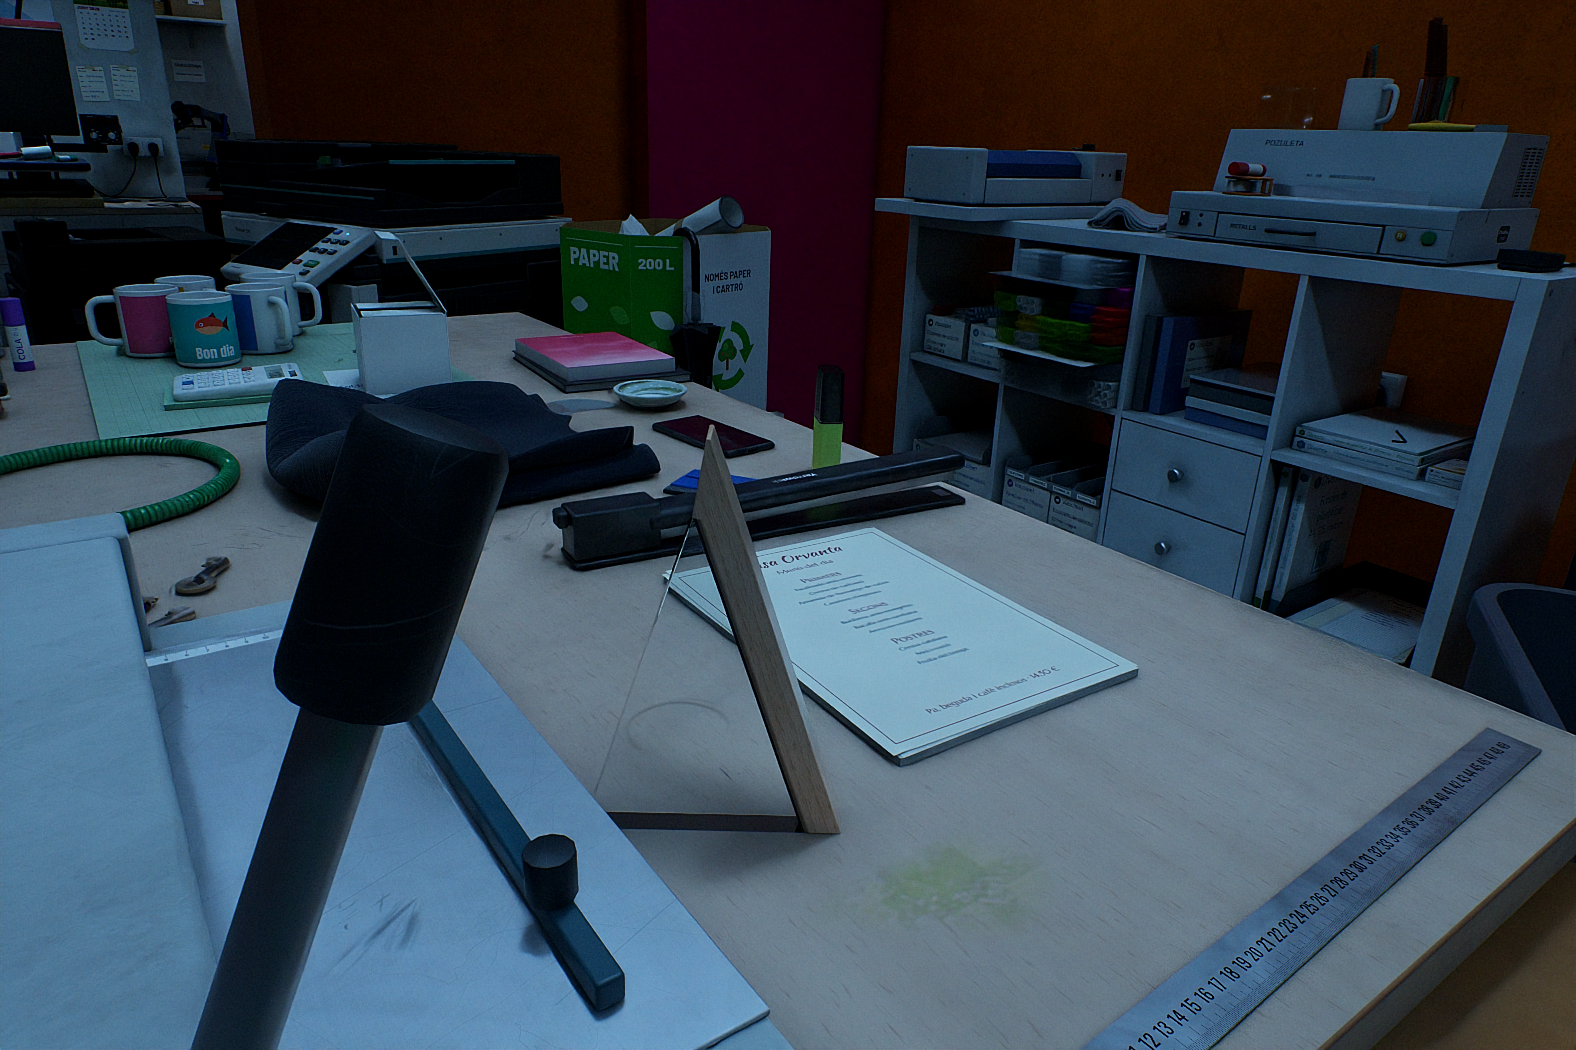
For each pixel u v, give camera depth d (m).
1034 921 0.465
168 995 0.257
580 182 3.183
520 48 2.989
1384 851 0.517
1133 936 0.458
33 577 0.486
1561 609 1.041
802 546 0.866
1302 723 0.635
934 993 0.424
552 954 0.368
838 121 3.485
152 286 1.500
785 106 3.347
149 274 3.083
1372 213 1.748
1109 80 2.805
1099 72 2.826
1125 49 2.747
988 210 2.356
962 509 0.988
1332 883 0.493
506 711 0.520
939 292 2.763
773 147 3.368
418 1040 0.331
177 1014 0.252
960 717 0.615
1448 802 0.558
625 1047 0.331
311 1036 0.331
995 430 2.558
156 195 4.931
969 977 0.432
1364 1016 0.422
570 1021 0.340
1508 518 1.776
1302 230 1.850
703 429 1.195
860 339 3.846
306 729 0.164
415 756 0.481
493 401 1.173
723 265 2.411
